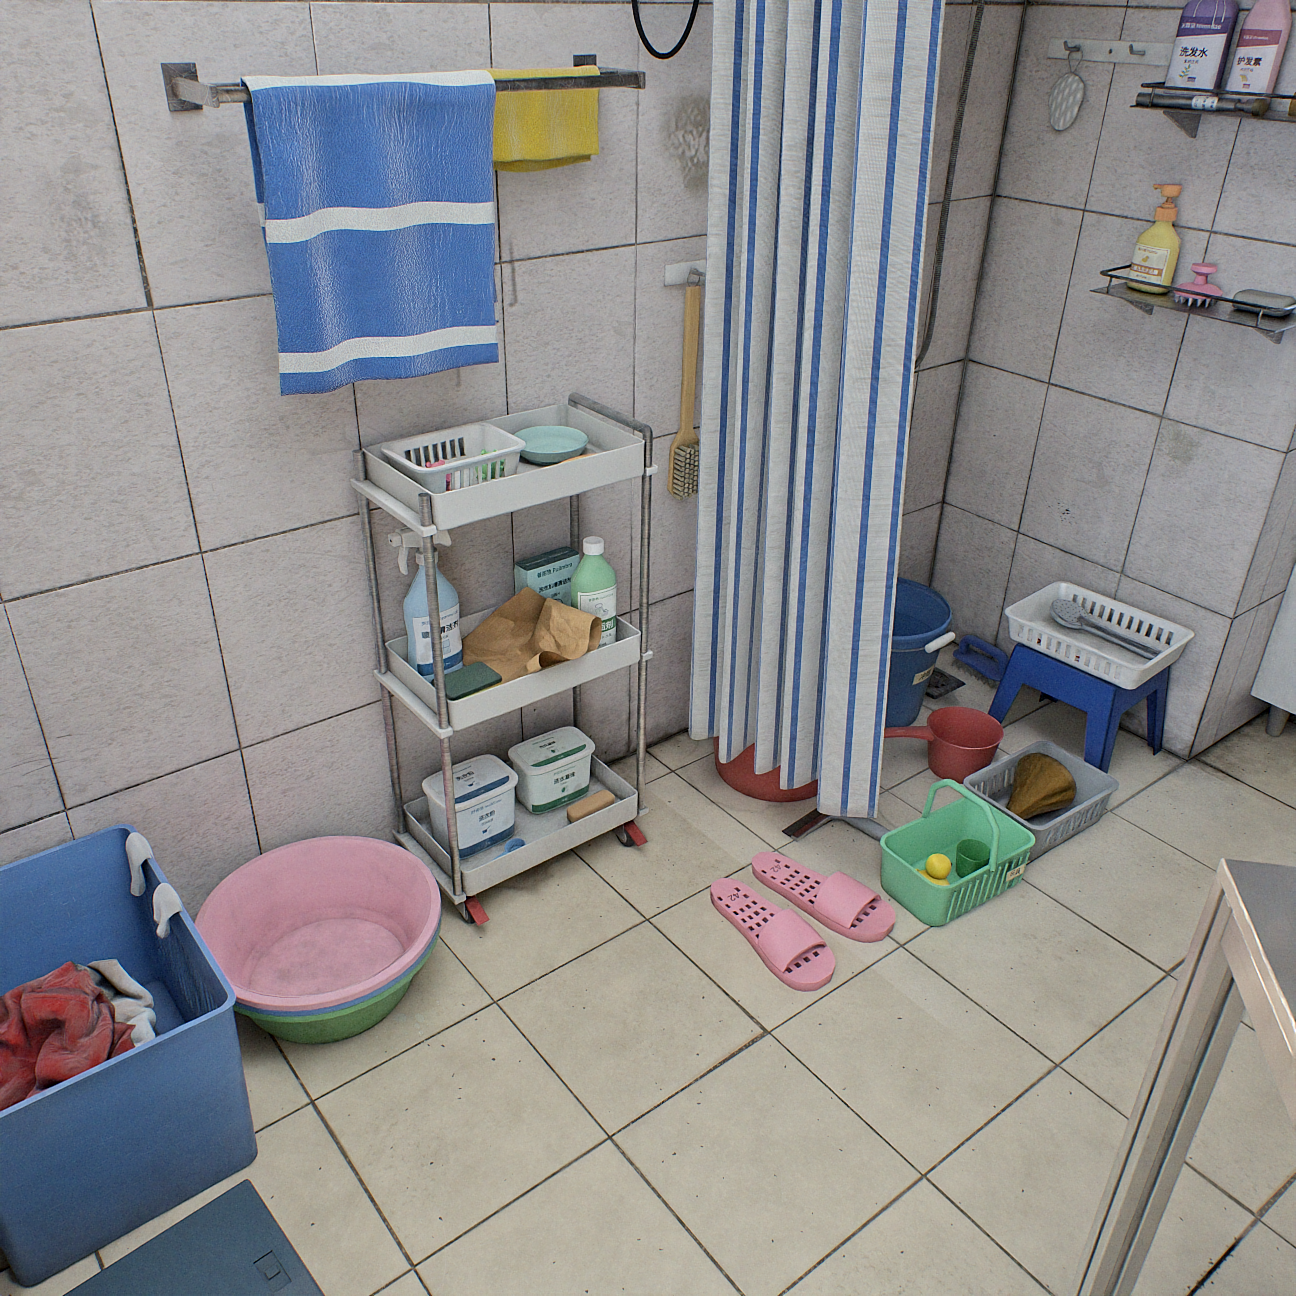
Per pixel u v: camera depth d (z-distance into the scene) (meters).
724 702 1.977
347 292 1.442
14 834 1.597
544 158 1.581
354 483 1.656
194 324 1.462
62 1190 1.343
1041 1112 1.620
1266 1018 0.811
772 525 1.760
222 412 1.531
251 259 1.473
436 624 1.602
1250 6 1.859
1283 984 0.797
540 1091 1.634
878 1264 1.424
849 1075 1.667
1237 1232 1.472
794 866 2.029
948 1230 1.465
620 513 2.050
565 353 1.833
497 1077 1.653
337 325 1.446
